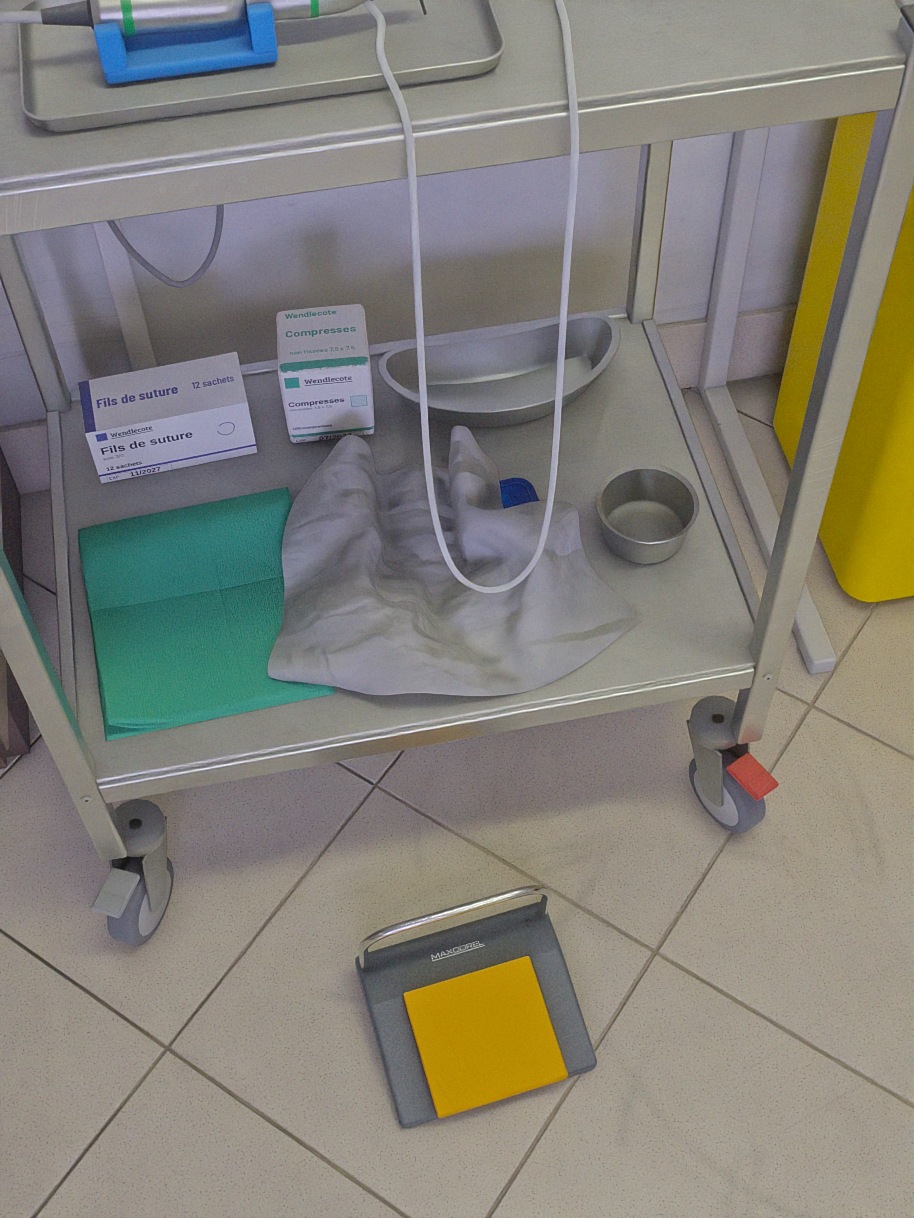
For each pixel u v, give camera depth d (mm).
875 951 1337
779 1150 1241
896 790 1428
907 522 1429
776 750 1454
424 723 1188
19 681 1034
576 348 1401
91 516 1310
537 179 1454
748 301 1642
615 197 1490
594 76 758
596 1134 1251
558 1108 1264
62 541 1289
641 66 762
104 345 1514
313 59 766
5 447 1587
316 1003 1318
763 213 1545
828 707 1481
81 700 1203
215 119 743
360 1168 1238
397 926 1215
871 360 1363
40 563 1596
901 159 814
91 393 1303
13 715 1417
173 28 747
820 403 969
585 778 1440
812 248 1460
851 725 1470
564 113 749
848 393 961
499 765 1450
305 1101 1270
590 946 1344
